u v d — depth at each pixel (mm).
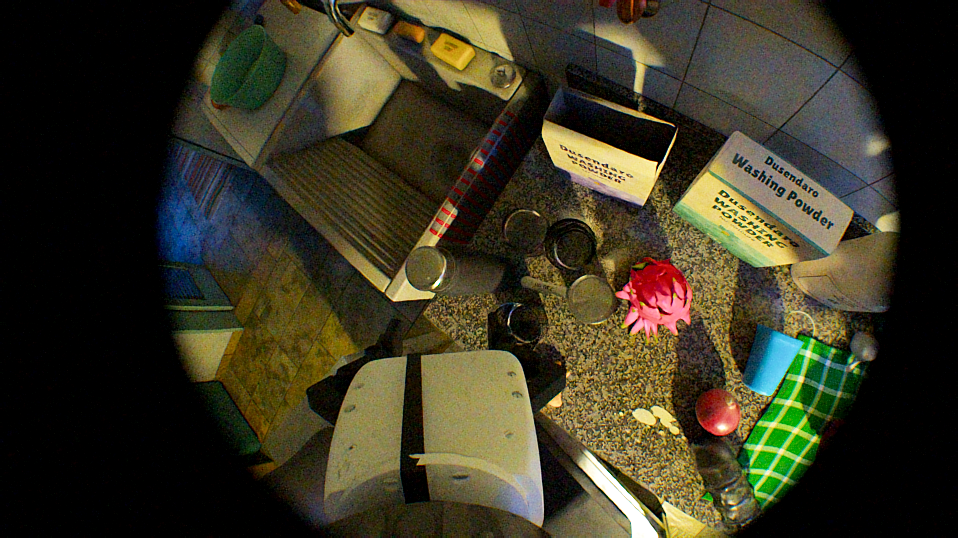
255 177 2098
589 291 581
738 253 513
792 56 301
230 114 1010
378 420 137
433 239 699
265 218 2004
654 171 396
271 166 880
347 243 749
